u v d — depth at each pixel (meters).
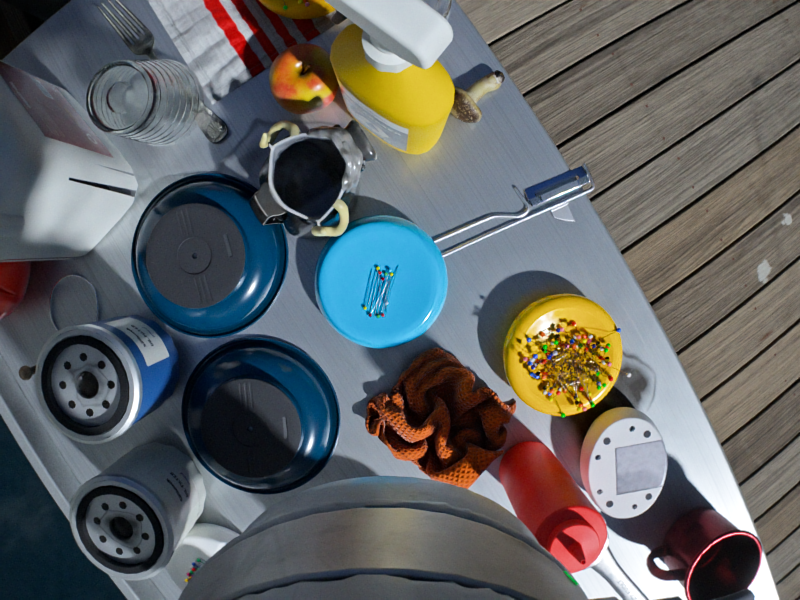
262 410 0.525
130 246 0.558
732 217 1.408
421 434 0.528
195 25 0.540
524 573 0.076
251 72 0.543
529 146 0.544
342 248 0.521
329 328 0.560
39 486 1.055
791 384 1.448
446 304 0.556
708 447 0.561
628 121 1.397
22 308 0.564
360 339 0.528
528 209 0.545
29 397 0.571
